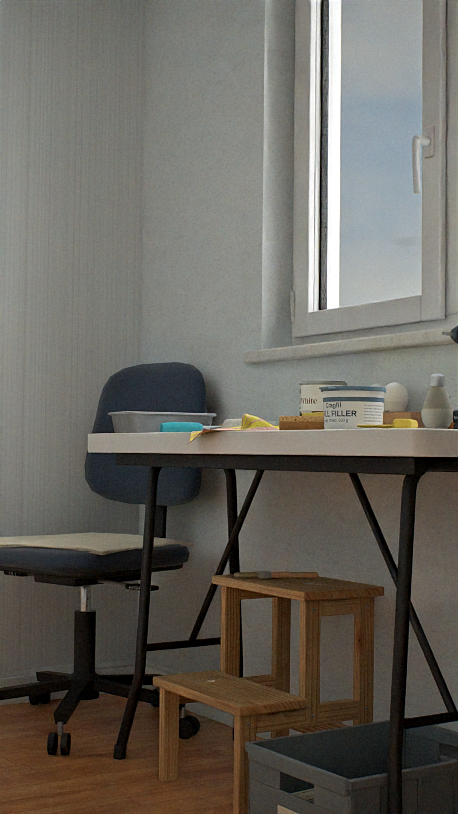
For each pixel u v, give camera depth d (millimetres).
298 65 3050
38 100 3406
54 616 3394
